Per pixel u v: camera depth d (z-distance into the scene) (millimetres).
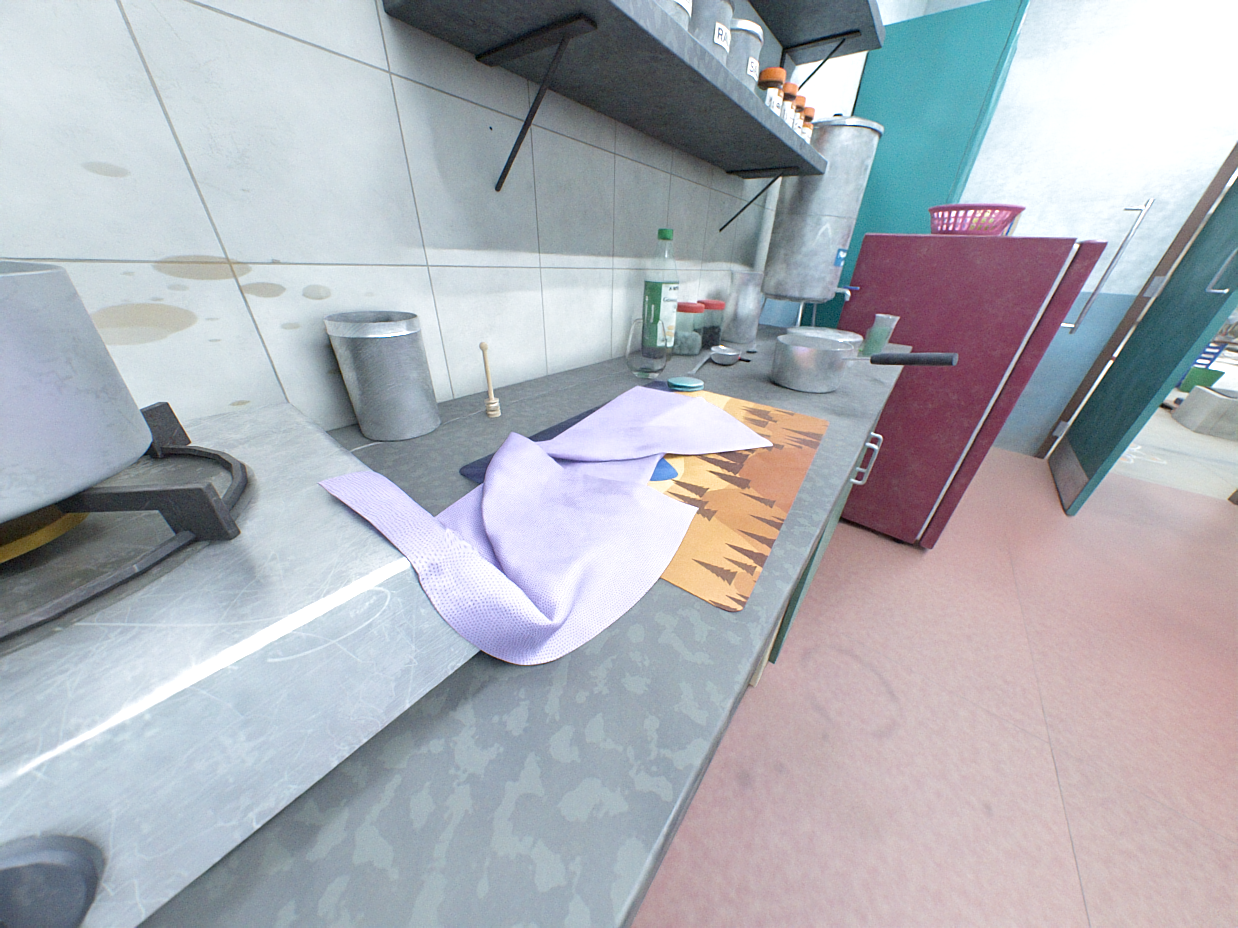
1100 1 1759
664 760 191
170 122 324
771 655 1015
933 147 1570
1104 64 1810
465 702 210
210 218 358
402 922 141
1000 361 1196
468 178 525
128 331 342
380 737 193
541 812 171
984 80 1429
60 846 110
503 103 529
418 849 158
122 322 338
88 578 170
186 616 157
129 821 123
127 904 122
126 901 122
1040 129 1990
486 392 653
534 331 698
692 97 571
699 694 221
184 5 312
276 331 420
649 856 160
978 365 1232
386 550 196
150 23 303
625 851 161
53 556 180
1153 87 1755
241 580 174
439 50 454
